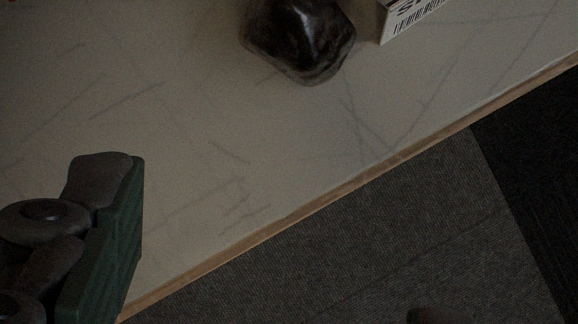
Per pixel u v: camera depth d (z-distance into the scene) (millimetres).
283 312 1427
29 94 432
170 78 441
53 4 428
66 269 181
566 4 466
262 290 1417
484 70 465
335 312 1440
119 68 437
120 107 440
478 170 1443
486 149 1440
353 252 1431
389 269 1443
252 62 446
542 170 1459
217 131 448
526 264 1477
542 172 1460
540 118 1447
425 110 463
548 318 1496
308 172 458
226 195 453
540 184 1462
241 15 442
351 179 463
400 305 1454
